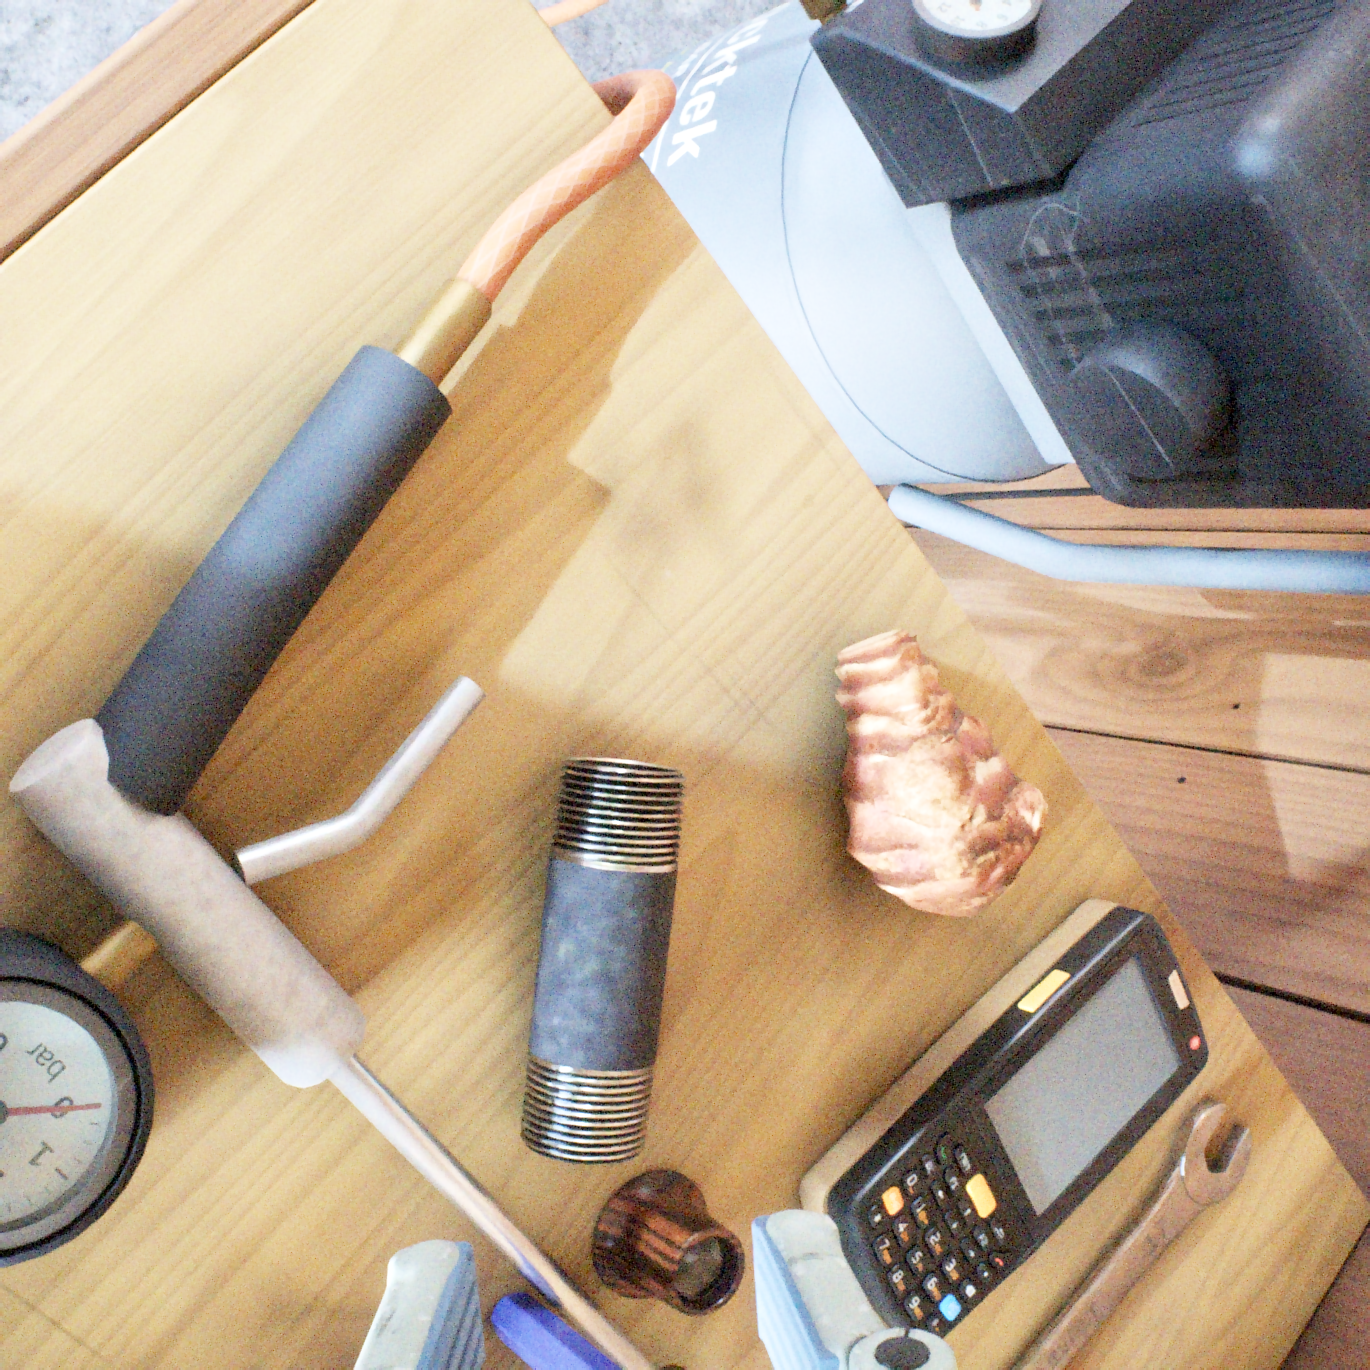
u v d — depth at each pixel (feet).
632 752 1.462
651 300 1.433
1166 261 2.257
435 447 1.335
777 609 1.534
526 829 1.411
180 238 1.208
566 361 1.393
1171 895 2.836
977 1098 1.605
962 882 1.461
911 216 2.684
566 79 1.369
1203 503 2.593
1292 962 2.569
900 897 1.526
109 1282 1.243
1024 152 2.292
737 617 1.511
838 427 3.044
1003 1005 1.679
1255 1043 1.980
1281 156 2.058
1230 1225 1.987
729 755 1.519
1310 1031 2.451
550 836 1.424
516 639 1.390
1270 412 2.328
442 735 1.296
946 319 2.802
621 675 1.449
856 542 1.578
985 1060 1.619
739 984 1.548
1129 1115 1.736
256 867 1.222
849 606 1.580
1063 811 1.762
